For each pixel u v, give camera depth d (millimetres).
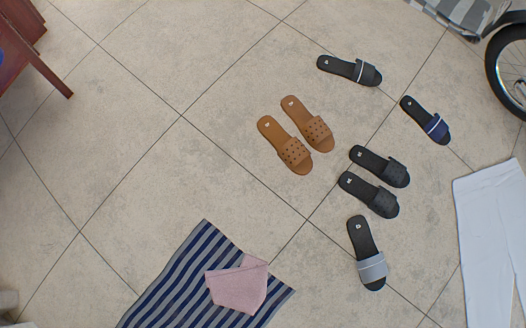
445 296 1066
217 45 1327
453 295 1066
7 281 1044
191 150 1206
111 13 1388
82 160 1192
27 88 1283
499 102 1290
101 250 1103
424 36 1369
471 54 1357
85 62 1312
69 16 1396
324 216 1149
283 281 1090
